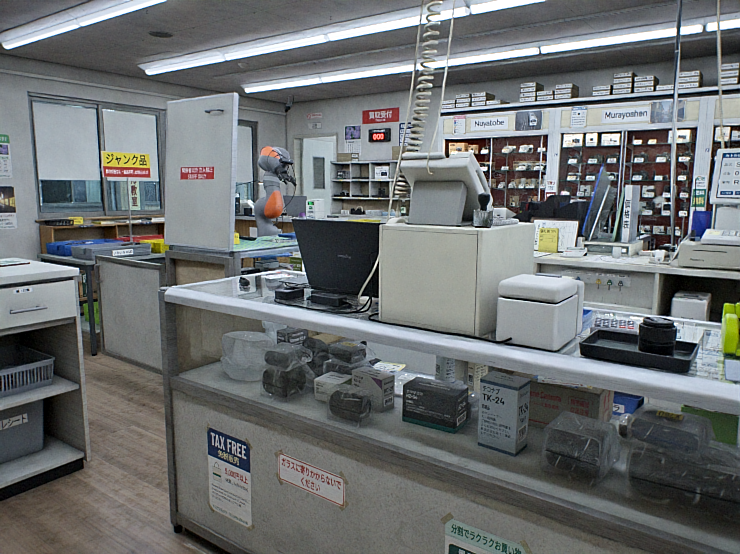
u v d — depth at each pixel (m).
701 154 5.120
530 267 1.575
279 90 7.436
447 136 6.565
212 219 3.156
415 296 1.427
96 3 3.889
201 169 3.190
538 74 6.288
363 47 5.131
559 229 3.165
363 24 4.294
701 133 5.097
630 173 5.868
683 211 5.332
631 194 2.970
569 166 6.223
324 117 8.167
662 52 5.245
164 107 6.930
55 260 4.467
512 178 6.616
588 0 3.815
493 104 6.176
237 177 8.027
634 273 2.696
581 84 6.077
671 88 5.180
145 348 3.655
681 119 5.173
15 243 5.725
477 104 6.296
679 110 5.174
